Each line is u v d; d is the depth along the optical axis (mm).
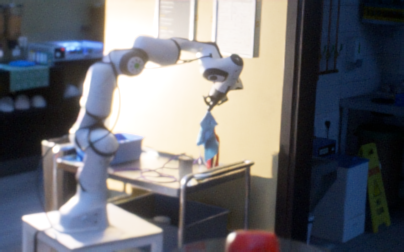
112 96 3170
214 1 3975
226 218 3879
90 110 3136
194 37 4070
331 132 6337
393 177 6414
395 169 6412
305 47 3797
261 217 3965
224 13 3962
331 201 5723
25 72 6812
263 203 3952
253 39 3888
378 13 6794
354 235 5836
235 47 3947
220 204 4079
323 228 5773
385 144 6333
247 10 3896
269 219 3943
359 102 6291
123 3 4279
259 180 3952
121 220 3310
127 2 4265
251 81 3926
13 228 5553
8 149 6772
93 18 8061
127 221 3302
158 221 3925
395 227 6146
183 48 3433
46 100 7271
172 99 4172
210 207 3947
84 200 3164
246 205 3903
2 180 6711
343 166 5653
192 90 4104
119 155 3936
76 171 3769
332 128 6343
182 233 3497
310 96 3890
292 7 3766
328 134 6299
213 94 3587
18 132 6842
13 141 6807
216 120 3700
